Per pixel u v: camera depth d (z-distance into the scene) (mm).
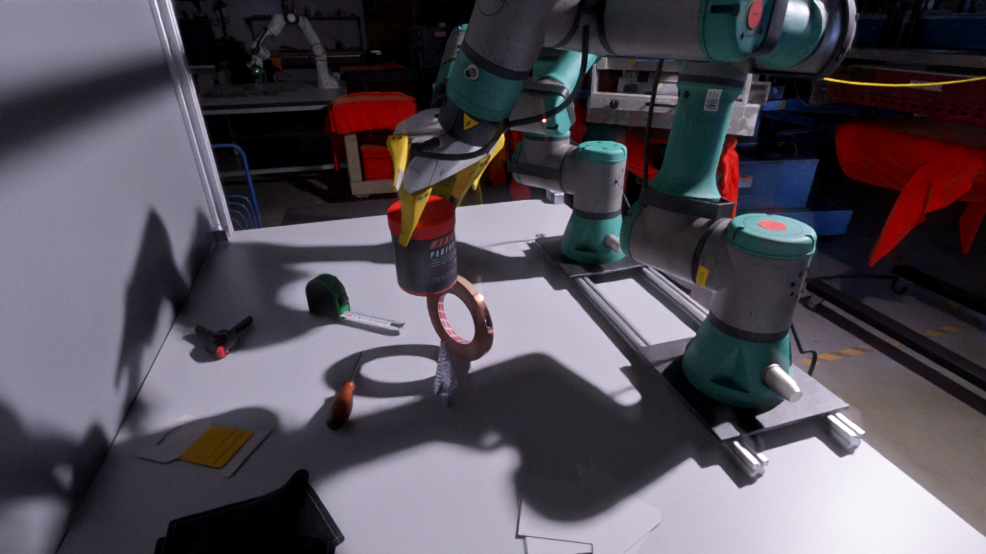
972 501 1555
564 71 762
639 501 506
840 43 474
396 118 3447
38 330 485
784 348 582
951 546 465
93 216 617
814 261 3074
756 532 478
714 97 566
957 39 1985
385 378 686
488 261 1012
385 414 624
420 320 816
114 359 616
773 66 488
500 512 499
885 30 2169
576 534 474
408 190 457
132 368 658
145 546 469
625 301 867
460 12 7680
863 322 2462
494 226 1180
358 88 7924
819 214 3228
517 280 938
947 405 1937
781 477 535
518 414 622
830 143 5886
